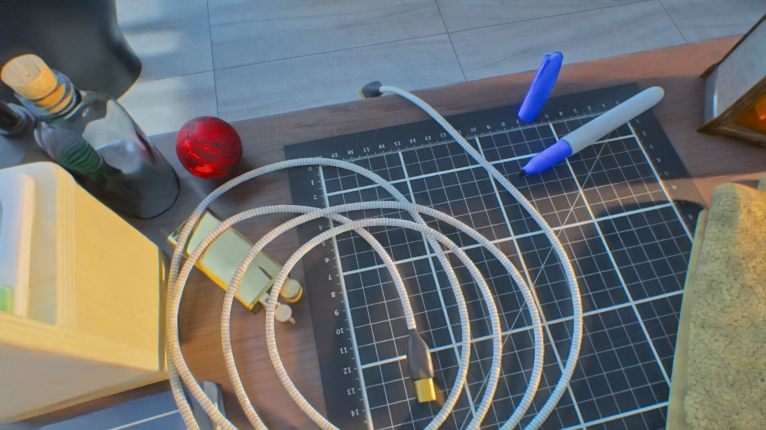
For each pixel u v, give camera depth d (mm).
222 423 188
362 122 280
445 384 215
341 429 207
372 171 263
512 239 247
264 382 217
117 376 180
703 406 192
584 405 212
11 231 142
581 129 263
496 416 210
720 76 281
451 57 1089
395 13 1147
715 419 189
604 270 240
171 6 1146
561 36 1123
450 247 238
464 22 1138
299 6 1153
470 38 1116
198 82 1047
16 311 133
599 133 263
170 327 202
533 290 235
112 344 162
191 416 184
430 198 256
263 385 216
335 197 256
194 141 231
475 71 1073
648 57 305
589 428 208
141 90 1035
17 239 141
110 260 176
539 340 220
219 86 1043
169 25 1119
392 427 207
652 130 278
